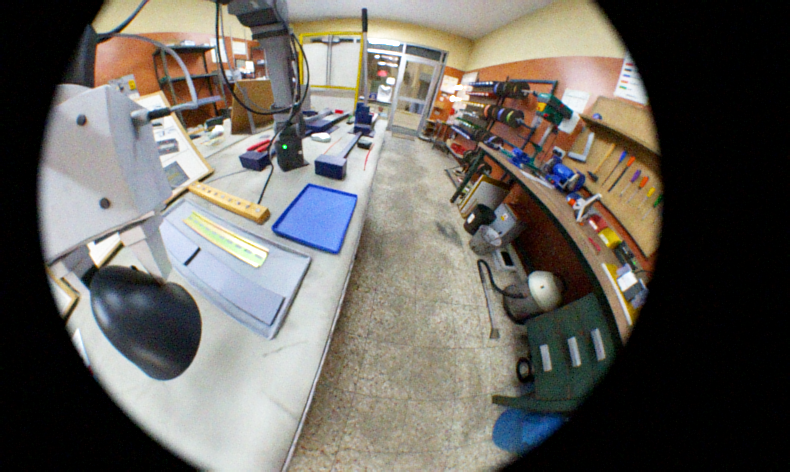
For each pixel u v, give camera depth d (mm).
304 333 146
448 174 2366
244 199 314
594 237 270
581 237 273
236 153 499
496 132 1645
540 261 764
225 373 87
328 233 267
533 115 991
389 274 976
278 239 248
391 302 825
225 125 840
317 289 192
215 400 58
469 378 432
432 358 559
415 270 1009
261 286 170
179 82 1211
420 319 741
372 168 492
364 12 450
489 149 1073
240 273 185
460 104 2760
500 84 1233
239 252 210
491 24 1262
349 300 821
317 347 135
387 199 1639
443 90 3032
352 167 482
